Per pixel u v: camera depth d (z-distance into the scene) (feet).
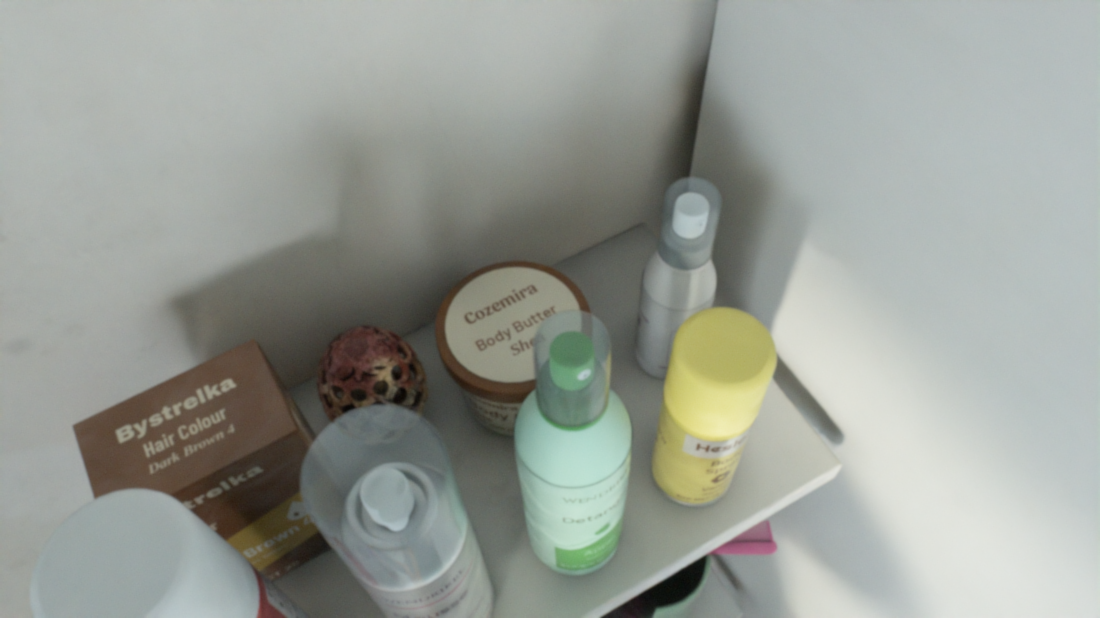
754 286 1.588
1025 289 0.993
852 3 1.043
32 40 0.898
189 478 1.064
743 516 1.427
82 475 1.487
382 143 1.257
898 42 1.004
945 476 1.302
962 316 1.111
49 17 0.889
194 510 1.106
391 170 1.308
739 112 1.376
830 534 1.760
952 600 1.441
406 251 1.474
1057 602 1.191
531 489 1.115
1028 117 0.887
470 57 1.218
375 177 1.302
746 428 1.217
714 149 1.500
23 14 0.874
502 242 1.596
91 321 1.232
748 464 1.478
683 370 1.115
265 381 1.138
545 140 1.438
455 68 1.220
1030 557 1.202
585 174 1.567
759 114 1.328
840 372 1.445
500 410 1.415
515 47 1.247
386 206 1.363
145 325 1.292
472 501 1.459
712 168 1.536
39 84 0.937
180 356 1.384
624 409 1.077
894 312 1.238
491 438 1.524
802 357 1.541
